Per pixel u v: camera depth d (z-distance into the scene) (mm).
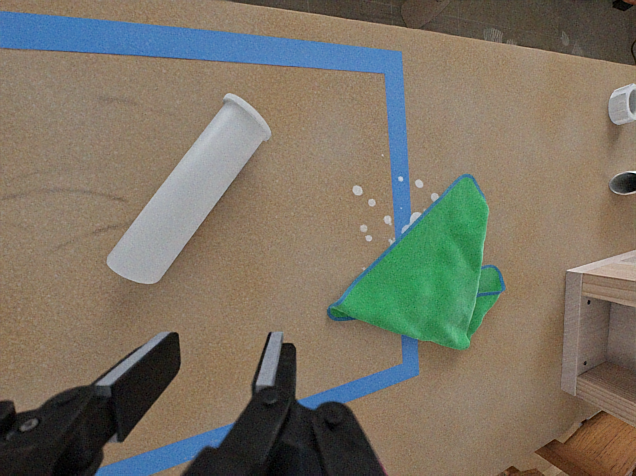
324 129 228
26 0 156
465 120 280
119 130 179
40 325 175
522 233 330
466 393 325
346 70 229
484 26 1340
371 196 251
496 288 315
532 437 385
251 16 199
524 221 329
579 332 366
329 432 57
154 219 158
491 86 288
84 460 66
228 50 196
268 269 224
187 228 171
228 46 196
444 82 266
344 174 239
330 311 245
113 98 176
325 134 229
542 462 631
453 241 283
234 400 226
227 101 172
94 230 180
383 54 239
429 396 304
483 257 310
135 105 181
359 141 240
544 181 334
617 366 385
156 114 185
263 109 209
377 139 247
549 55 314
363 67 234
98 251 182
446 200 279
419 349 291
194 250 203
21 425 58
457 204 283
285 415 62
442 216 280
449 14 1261
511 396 357
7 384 172
